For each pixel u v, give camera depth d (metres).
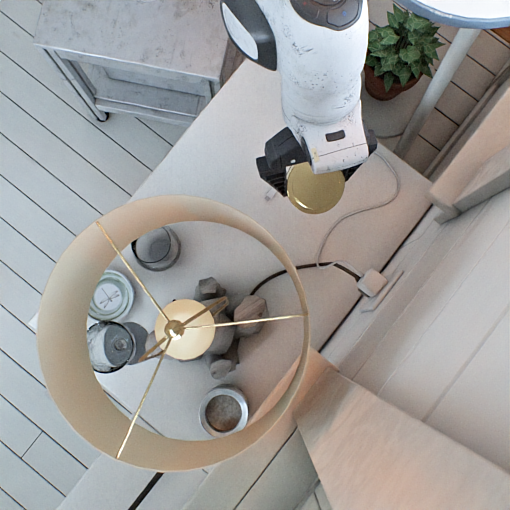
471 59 1.708
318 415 0.569
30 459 1.595
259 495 0.720
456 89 1.699
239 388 1.049
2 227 1.666
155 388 1.052
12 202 1.673
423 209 1.084
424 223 1.017
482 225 0.608
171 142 1.689
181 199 0.563
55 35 1.232
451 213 0.764
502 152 0.685
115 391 1.052
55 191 1.676
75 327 0.663
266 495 0.720
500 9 0.767
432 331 0.495
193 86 1.492
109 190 1.675
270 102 1.108
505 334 0.350
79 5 1.239
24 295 1.644
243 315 0.828
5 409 1.610
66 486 1.586
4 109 1.704
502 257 0.465
